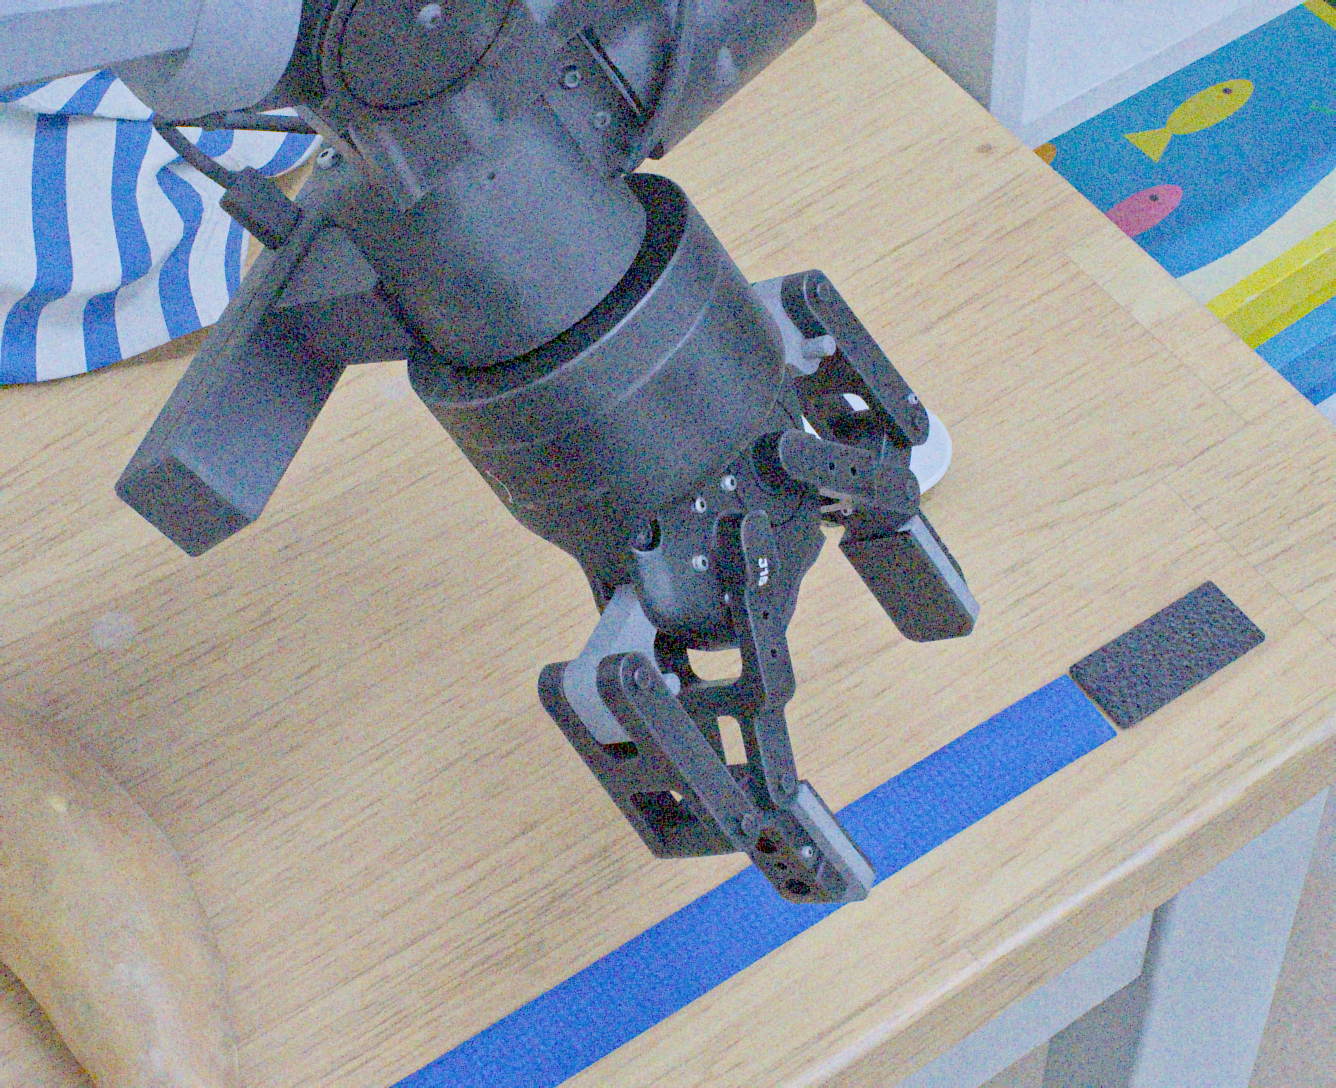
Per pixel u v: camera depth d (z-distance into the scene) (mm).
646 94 679
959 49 1132
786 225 1031
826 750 906
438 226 673
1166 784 896
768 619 736
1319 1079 1727
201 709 920
